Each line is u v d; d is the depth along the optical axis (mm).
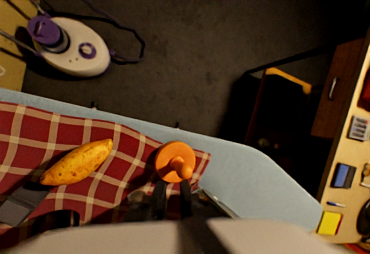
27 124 257
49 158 273
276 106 1164
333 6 1617
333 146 692
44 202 279
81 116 280
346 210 757
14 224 223
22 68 859
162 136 330
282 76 1173
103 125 292
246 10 1321
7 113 247
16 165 259
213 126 1363
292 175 1195
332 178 687
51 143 271
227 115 1393
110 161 304
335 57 770
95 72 927
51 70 968
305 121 1361
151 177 333
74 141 281
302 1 1488
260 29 1386
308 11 1525
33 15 845
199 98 1291
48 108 264
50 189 279
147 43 1117
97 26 1013
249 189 422
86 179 295
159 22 1124
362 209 786
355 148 716
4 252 270
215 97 1334
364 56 664
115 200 316
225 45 1303
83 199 297
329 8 1603
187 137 348
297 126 1370
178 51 1191
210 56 1274
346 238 788
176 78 1212
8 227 267
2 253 269
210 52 1270
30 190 251
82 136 284
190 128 1300
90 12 992
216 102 1343
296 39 1523
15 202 221
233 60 1343
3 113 246
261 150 1279
